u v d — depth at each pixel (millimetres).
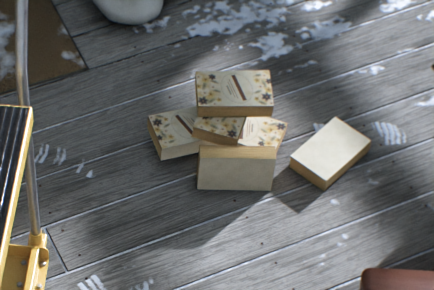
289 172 2566
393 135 2637
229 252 2429
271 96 2485
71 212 2490
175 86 2732
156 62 2778
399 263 2418
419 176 2563
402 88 2730
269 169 2474
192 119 2554
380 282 2230
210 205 2506
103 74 2752
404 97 2712
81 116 2670
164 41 2823
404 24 2867
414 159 2594
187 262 2412
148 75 2751
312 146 2560
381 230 2467
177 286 2374
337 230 2466
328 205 2510
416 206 2509
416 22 2872
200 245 2440
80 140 2620
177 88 2724
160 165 2575
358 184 2547
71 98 2702
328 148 2556
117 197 2517
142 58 2786
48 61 2762
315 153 2547
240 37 2835
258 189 2529
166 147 2501
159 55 2793
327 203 2513
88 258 2415
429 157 2598
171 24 2861
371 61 2786
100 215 2486
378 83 2739
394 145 2618
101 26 2855
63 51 2784
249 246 2439
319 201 2516
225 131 2481
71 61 2763
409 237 2456
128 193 2525
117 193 2524
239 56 2793
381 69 2768
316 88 2727
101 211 2493
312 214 2494
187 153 2539
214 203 2510
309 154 2545
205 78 2511
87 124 2650
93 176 2554
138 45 2814
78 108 2682
